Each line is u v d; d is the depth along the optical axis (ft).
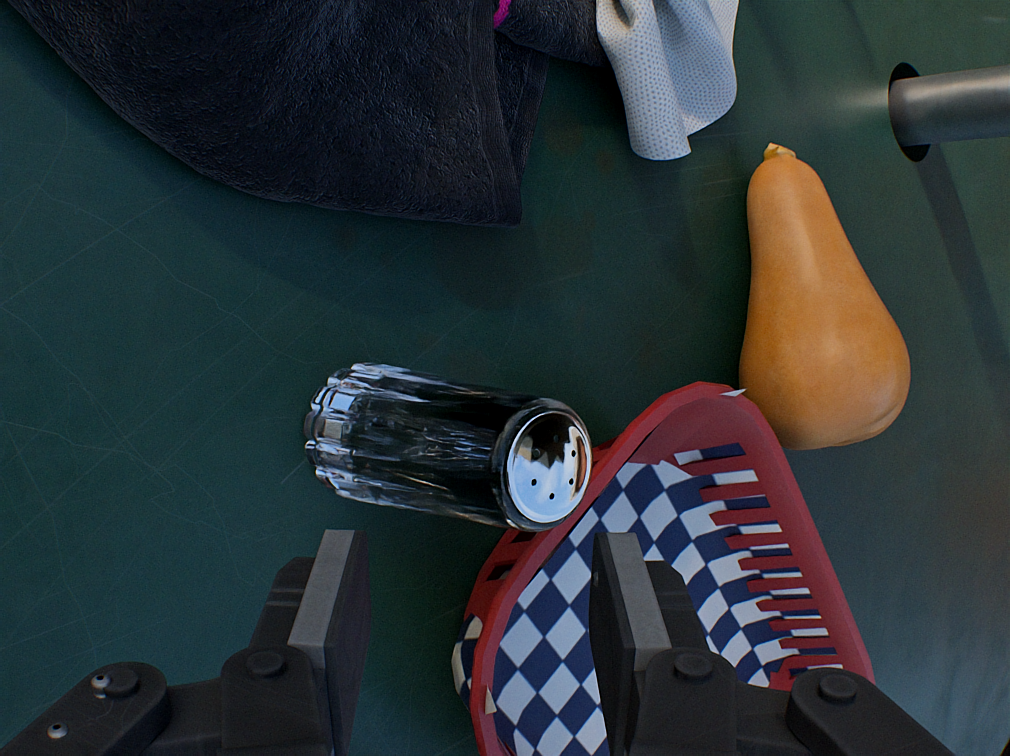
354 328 0.818
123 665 0.356
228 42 0.601
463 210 0.815
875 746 0.321
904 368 1.051
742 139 1.172
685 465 1.056
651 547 1.078
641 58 0.891
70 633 0.660
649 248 1.063
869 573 1.470
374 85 0.742
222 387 0.739
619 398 1.044
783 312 1.070
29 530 0.638
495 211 0.832
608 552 0.477
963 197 1.654
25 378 0.632
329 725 0.398
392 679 0.864
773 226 1.105
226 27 0.590
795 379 1.037
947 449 1.650
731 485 1.054
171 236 0.702
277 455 0.775
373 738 0.852
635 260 1.049
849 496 1.403
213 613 0.742
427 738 0.894
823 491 1.349
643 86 0.906
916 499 1.571
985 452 1.787
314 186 0.732
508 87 0.895
